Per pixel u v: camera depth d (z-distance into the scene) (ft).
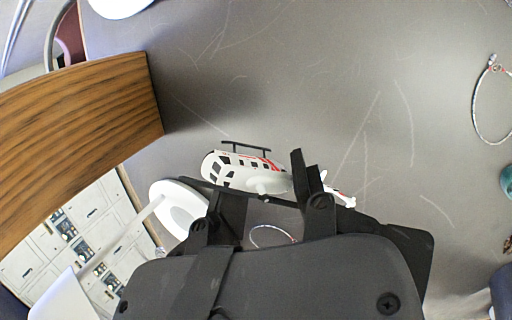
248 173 0.371
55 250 4.915
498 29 0.280
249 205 1.042
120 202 7.798
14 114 0.352
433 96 0.499
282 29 0.588
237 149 0.894
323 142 0.731
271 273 0.165
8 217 0.339
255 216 1.068
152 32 0.753
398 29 0.455
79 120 0.580
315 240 0.180
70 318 0.441
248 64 0.690
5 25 1.279
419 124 0.559
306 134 0.742
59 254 5.059
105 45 0.885
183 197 1.147
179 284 0.185
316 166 0.370
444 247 0.717
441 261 0.757
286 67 0.648
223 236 0.338
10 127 0.345
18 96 0.355
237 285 0.166
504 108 0.378
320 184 0.328
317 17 0.531
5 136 0.331
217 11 0.624
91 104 0.615
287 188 0.408
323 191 0.288
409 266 0.173
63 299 0.484
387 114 0.592
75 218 5.801
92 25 0.848
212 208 0.338
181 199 1.166
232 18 0.622
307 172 0.366
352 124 0.657
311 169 0.368
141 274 0.213
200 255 0.207
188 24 0.684
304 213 0.292
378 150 0.661
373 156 0.679
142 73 0.813
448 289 0.821
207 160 0.363
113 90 0.694
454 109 0.482
